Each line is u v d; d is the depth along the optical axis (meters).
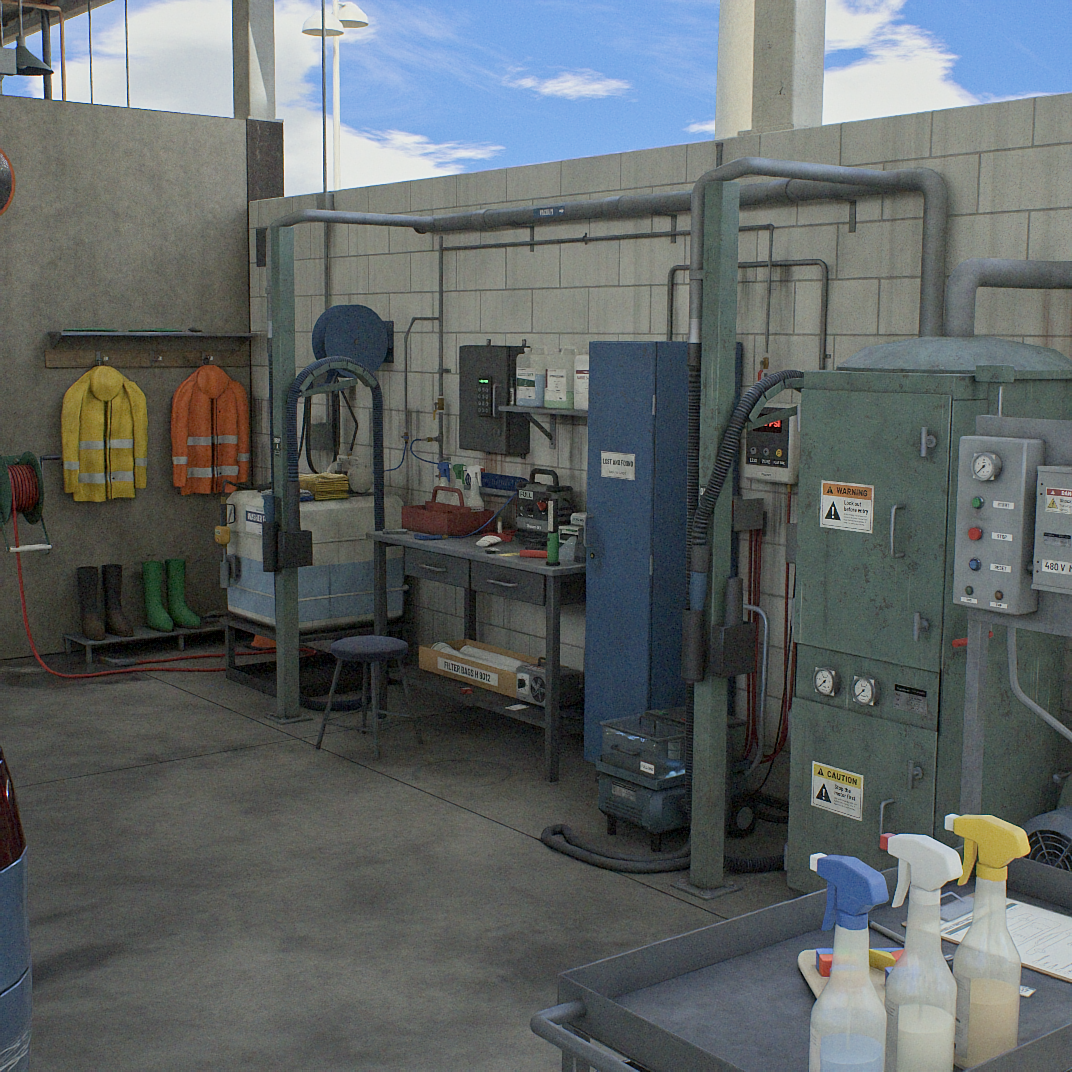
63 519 8.732
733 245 4.843
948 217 5.293
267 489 7.973
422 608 8.052
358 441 8.433
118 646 9.006
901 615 4.429
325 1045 3.977
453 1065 3.874
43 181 8.461
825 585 4.648
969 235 5.231
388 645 6.696
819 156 5.724
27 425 8.549
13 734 7.021
